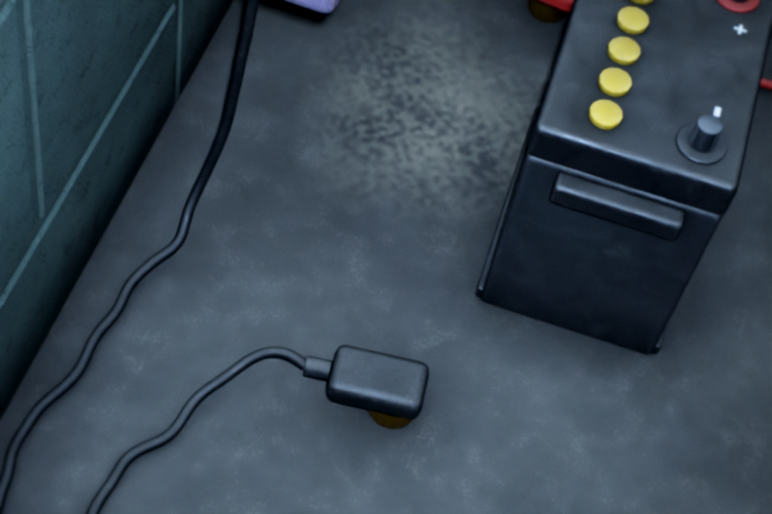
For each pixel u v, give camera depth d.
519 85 1.277
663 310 1.100
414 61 1.278
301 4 0.883
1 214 0.939
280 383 1.099
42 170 0.986
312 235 1.171
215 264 1.147
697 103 1.020
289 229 1.172
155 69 1.160
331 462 1.071
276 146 1.213
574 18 1.049
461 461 1.083
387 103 1.250
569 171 1.018
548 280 1.112
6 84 0.872
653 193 1.009
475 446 1.091
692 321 1.170
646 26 1.046
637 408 1.123
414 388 1.063
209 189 1.183
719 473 1.102
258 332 1.120
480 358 1.130
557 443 1.100
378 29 1.292
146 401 1.079
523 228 1.075
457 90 1.266
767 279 1.200
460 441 1.091
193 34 1.234
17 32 0.860
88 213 1.119
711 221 1.014
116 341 1.102
